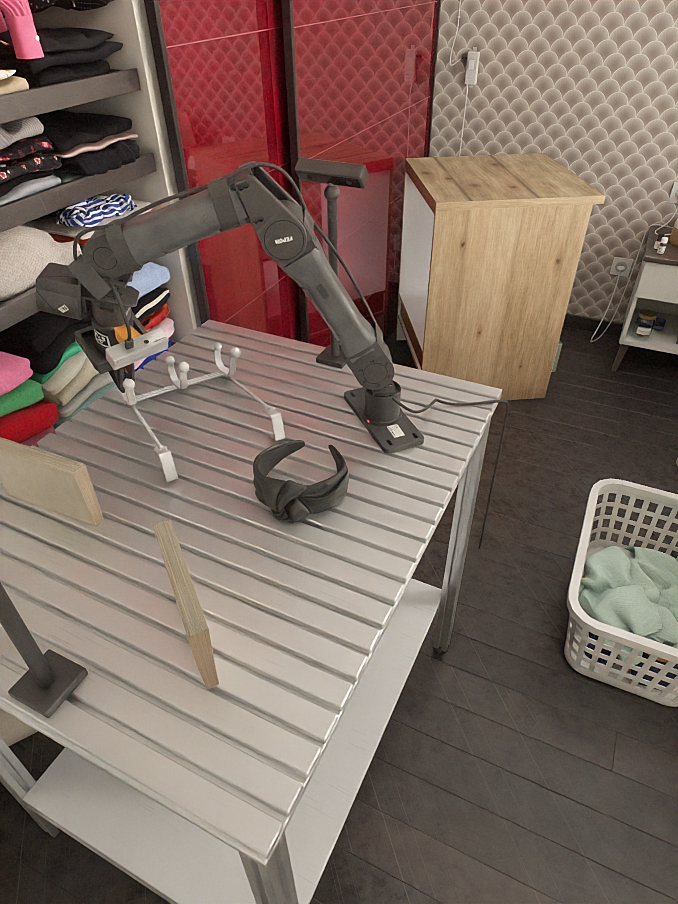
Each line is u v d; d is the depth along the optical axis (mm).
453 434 1033
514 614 1767
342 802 1168
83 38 1196
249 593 779
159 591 788
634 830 1329
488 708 1547
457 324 2358
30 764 1454
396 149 2469
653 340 2670
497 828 1335
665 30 2301
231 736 639
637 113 2487
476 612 1774
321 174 995
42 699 658
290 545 842
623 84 2451
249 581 794
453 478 946
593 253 2875
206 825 582
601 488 1811
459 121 2792
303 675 689
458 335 2390
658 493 1783
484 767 1435
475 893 1243
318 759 629
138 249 821
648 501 1814
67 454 1008
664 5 2261
